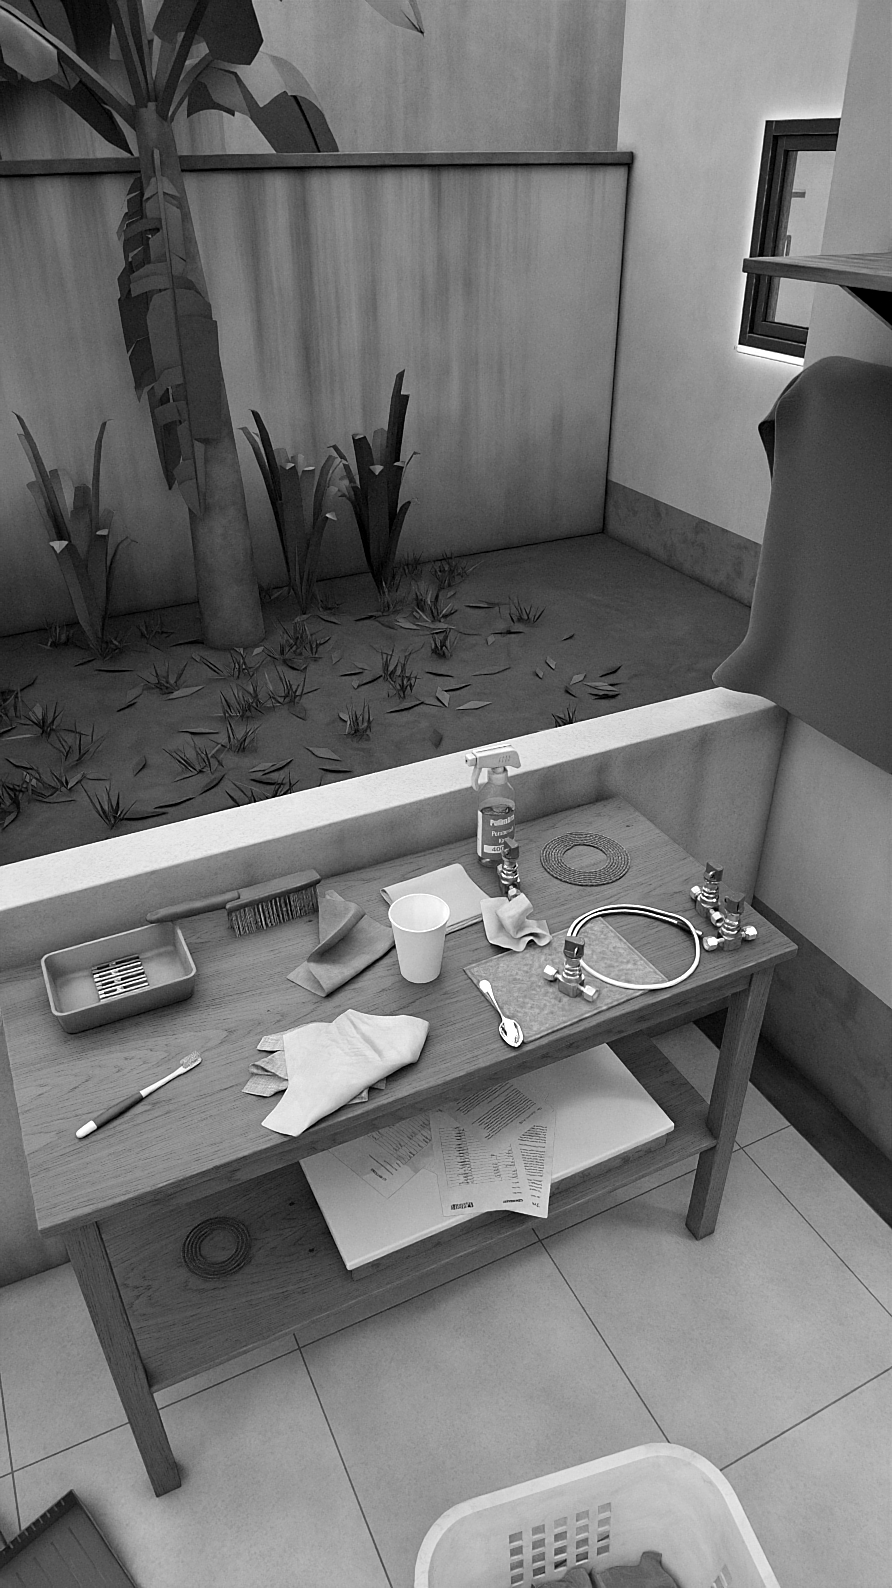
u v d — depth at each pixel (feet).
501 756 5.522
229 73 13.003
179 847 5.484
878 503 5.375
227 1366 5.874
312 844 5.693
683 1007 5.203
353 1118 4.368
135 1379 4.697
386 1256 5.291
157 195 11.274
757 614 6.406
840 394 5.418
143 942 5.195
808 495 5.820
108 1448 5.483
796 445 5.818
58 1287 6.297
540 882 5.732
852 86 5.267
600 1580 4.891
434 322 15.024
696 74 13.498
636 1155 5.895
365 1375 5.825
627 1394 5.714
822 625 5.961
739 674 6.646
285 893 5.399
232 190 13.032
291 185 13.303
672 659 13.597
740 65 12.786
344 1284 5.263
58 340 13.001
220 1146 4.219
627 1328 6.046
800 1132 7.256
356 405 15.122
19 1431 5.556
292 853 5.663
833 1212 6.694
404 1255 5.358
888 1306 6.126
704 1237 6.557
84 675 13.377
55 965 5.032
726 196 13.583
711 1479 4.616
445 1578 4.489
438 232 14.417
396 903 5.003
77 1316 6.135
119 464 14.066
